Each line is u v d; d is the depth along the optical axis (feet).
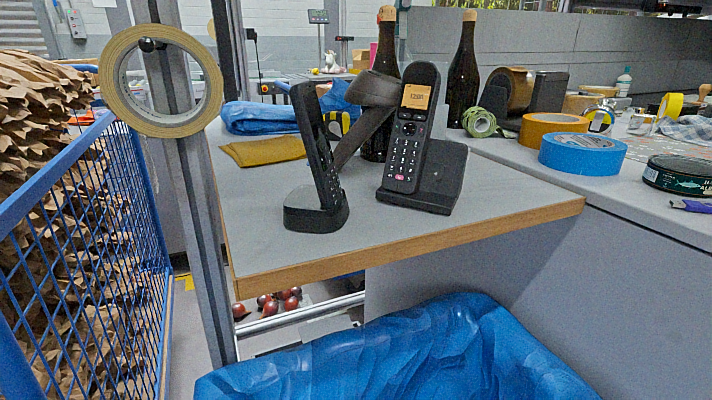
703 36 4.420
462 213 1.375
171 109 1.350
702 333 1.238
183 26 13.457
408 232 1.237
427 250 1.255
